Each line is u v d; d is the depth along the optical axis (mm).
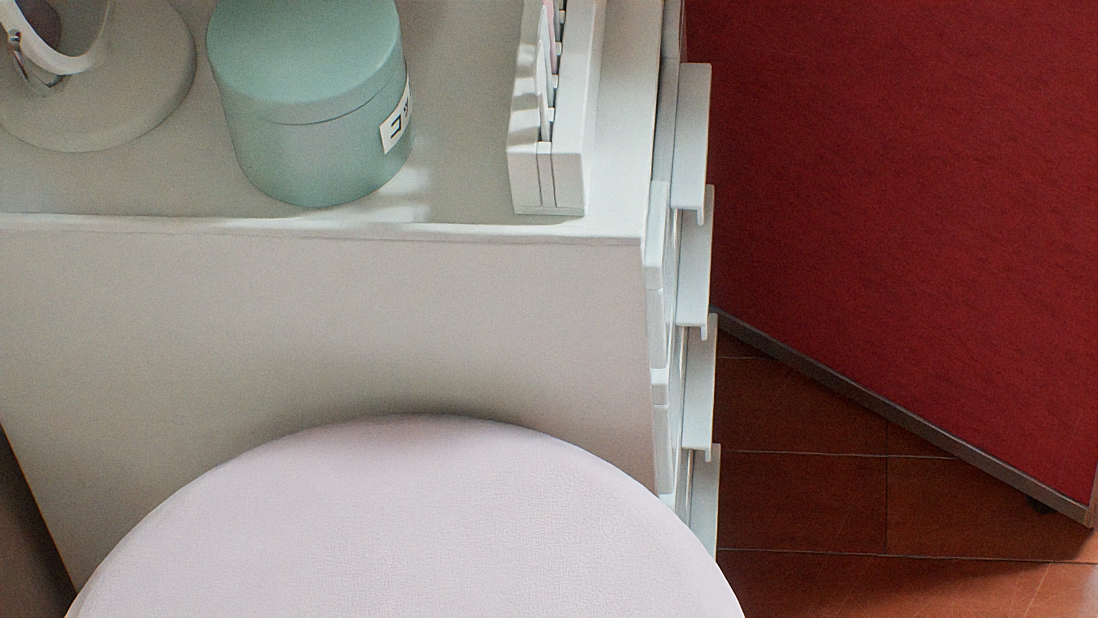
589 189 1164
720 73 1547
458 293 1183
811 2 1440
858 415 1746
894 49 1424
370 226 1150
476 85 1205
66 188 1184
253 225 1155
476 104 1198
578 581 1170
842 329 1673
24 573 1420
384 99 1132
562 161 1123
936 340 1612
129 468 1338
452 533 1188
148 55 1214
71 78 1206
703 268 1298
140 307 1214
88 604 1184
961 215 1498
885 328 1639
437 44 1222
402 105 1152
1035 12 1328
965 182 1472
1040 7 1322
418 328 1210
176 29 1224
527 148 1121
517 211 1155
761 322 1731
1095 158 1383
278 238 1160
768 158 1582
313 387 1260
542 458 1212
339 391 1261
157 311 1216
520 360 1225
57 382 1275
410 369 1239
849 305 1646
